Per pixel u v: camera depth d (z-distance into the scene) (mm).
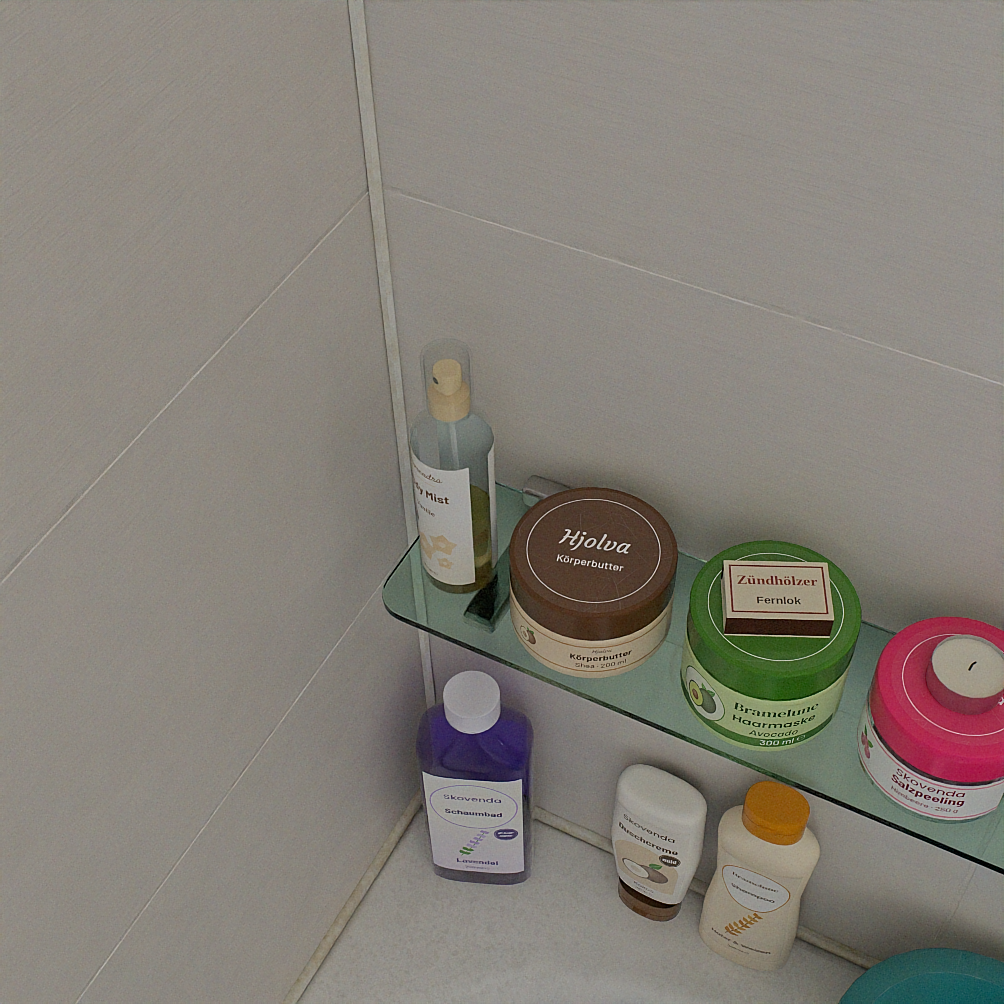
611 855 1172
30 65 518
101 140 568
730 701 745
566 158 703
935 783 712
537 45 665
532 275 770
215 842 886
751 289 704
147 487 683
